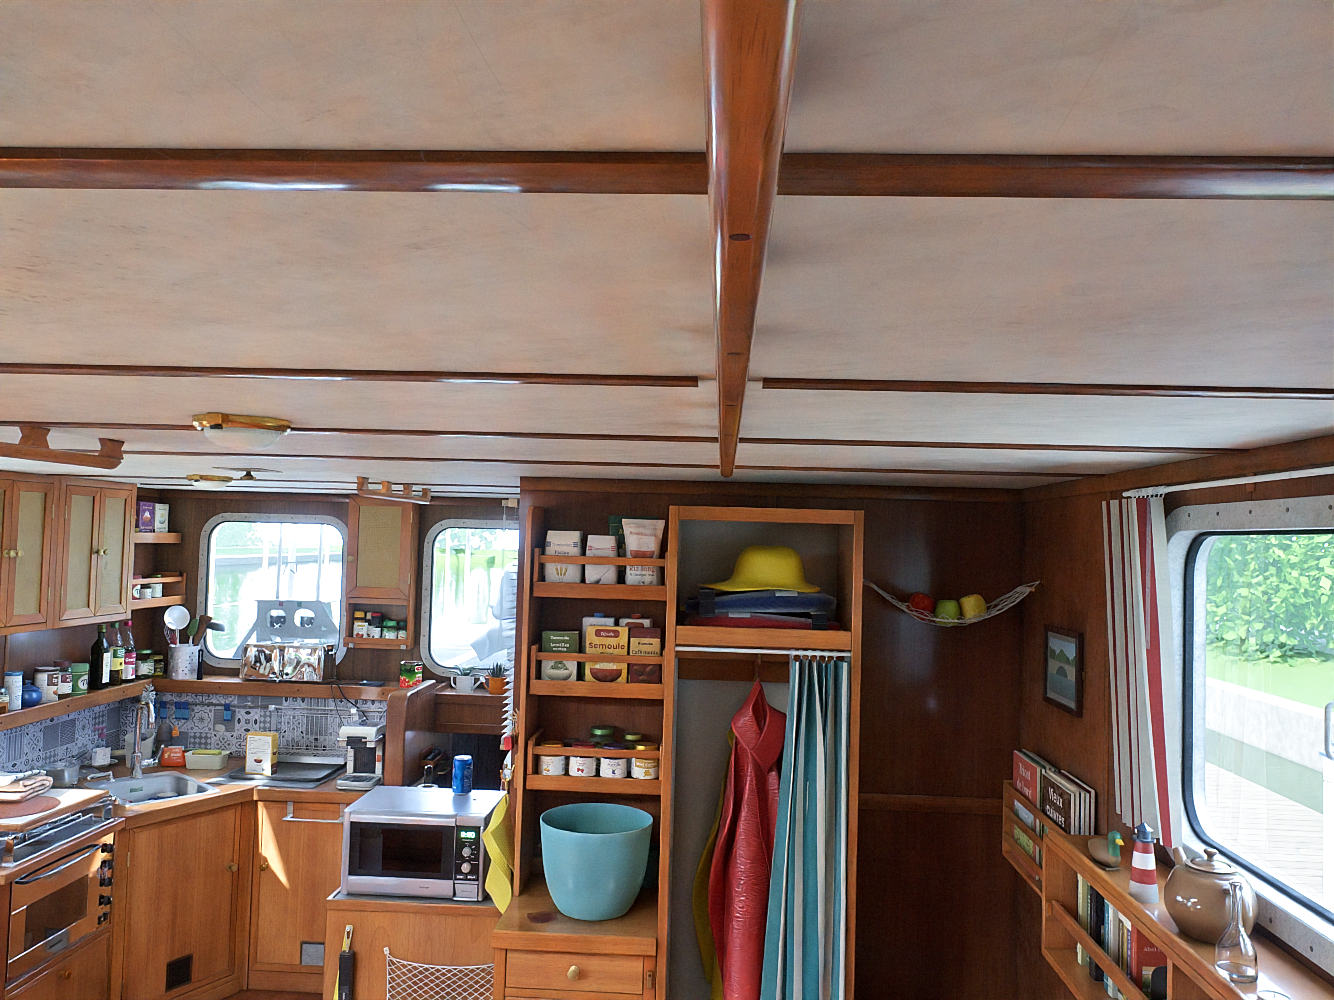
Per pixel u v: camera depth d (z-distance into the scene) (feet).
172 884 12.644
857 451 6.349
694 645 9.123
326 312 2.730
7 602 11.834
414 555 15.919
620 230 1.929
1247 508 5.547
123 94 1.382
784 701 9.791
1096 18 1.113
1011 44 1.176
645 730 9.880
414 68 1.280
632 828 9.321
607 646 9.463
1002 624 9.738
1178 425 4.617
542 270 2.235
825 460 7.101
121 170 1.621
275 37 1.209
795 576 8.929
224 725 15.411
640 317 2.682
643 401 4.319
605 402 4.386
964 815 9.683
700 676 9.799
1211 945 5.136
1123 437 5.161
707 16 0.753
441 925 10.096
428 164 1.558
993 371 3.347
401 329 2.930
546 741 9.584
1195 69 1.224
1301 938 4.933
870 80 1.277
